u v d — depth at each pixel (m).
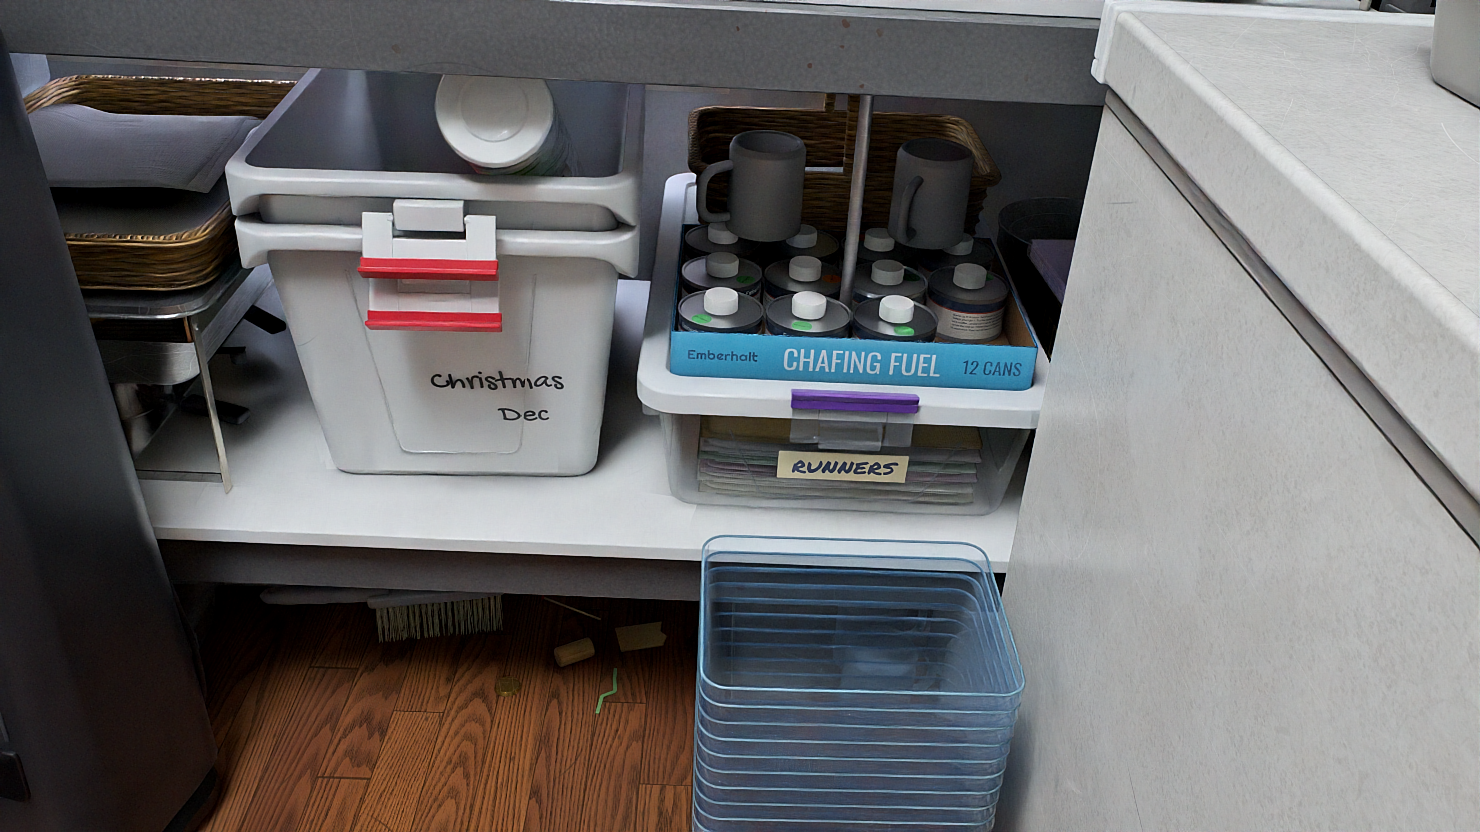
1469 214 0.554
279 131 1.180
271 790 1.278
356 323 1.166
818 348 1.165
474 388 1.219
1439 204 0.563
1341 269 0.548
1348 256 0.543
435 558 1.229
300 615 1.511
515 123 1.035
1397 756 0.509
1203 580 0.714
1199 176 0.715
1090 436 0.936
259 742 1.333
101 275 1.134
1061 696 0.982
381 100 1.531
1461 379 0.457
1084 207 0.976
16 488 0.917
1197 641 0.720
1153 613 0.792
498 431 1.253
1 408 0.892
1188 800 0.722
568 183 1.076
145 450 1.302
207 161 1.276
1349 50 0.808
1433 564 0.490
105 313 1.121
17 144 0.873
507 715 1.385
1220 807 0.678
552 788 1.299
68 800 1.048
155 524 1.194
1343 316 0.545
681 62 0.968
